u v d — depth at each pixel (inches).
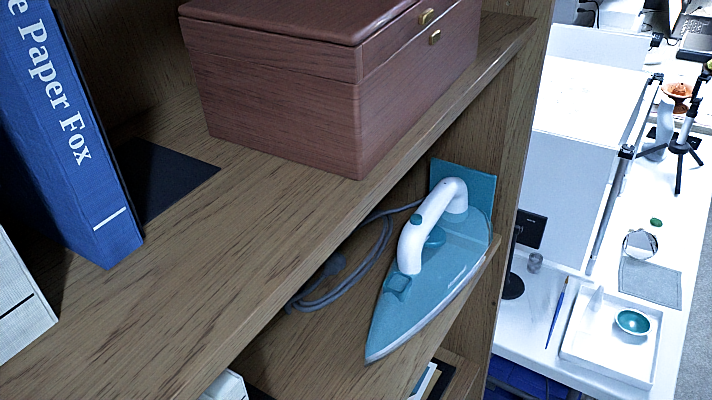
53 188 11.92
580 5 87.99
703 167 61.77
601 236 46.14
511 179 30.39
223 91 16.12
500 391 72.45
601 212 55.94
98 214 12.28
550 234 48.79
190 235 13.88
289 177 15.69
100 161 11.90
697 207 56.34
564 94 48.25
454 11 17.82
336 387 25.29
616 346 43.13
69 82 10.75
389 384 25.27
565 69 52.27
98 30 17.17
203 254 13.28
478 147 30.42
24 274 10.79
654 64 83.36
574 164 43.67
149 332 11.45
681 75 79.82
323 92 14.08
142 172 16.18
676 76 79.57
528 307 47.09
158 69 19.59
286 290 12.63
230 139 17.25
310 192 15.06
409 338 27.03
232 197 15.07
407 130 17.17
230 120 16.71
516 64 26.50
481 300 37.27
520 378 60.99
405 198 35.84
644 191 58.91
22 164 12.15
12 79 9.99
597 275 49.16
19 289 10.79
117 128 18.57
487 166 30.80
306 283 30.42
